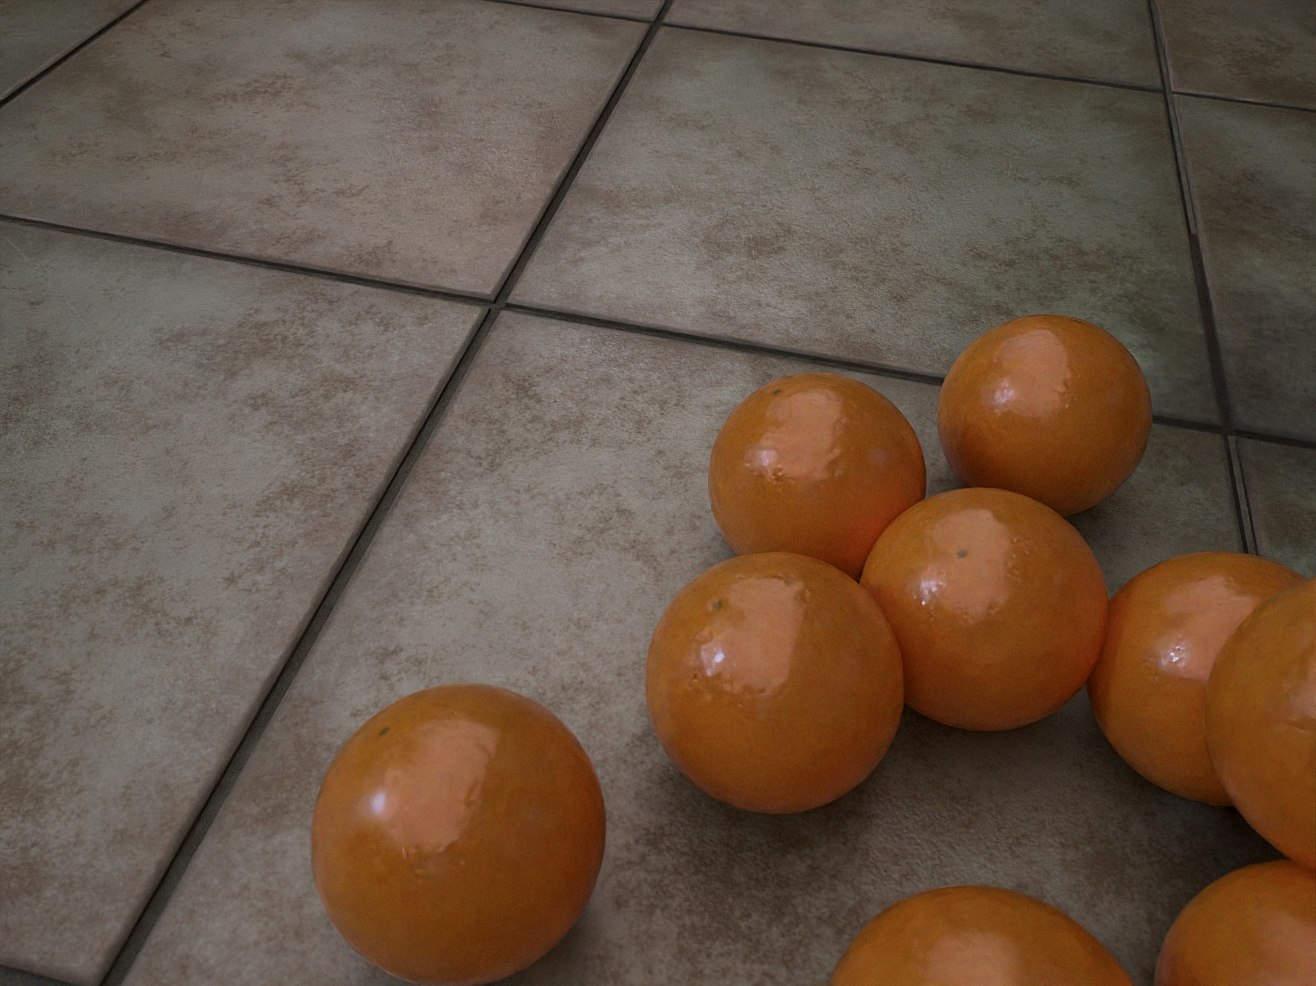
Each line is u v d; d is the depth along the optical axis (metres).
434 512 0.447
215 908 0.333
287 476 0.458
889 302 0.558
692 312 0.546
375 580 0.422
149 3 0.765
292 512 0.444
